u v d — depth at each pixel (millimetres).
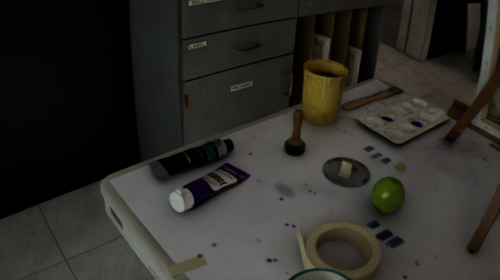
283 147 785
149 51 1511
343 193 682
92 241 1527
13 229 1523
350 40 2040
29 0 1271
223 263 550
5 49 1294
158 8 1360
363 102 939
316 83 805
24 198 1603
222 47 1431
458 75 3147
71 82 1546
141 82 1653
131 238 620
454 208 654
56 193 1706
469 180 721
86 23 1471
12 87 1381
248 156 756
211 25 1357
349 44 2054
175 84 1425
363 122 850
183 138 1529
